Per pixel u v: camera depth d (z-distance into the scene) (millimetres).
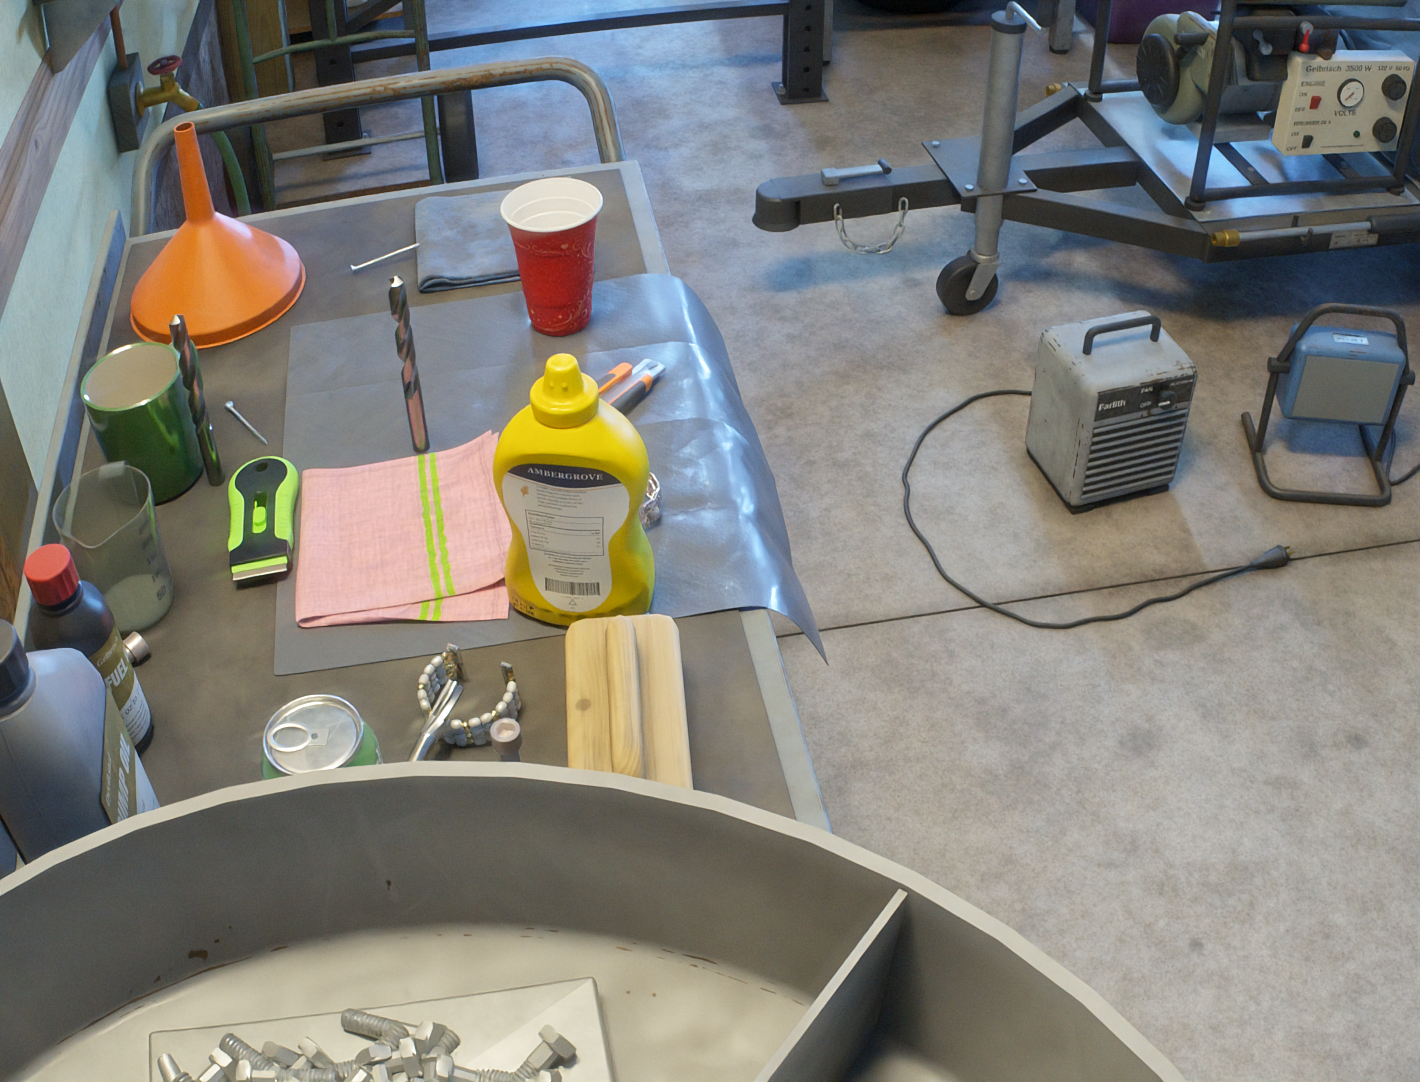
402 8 3442
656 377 1192
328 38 2959
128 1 2183
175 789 904
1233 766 2050
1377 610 2265
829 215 2578
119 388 1080
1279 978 1816
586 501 931
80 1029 498
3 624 674
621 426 923
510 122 3251
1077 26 3691
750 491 1124
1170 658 2187
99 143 2000
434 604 1015
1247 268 2915
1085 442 2285
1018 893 1905
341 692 964
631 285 1279
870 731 2083
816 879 492
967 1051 493
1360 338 2332
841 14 3680
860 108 3313
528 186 1191
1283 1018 1775
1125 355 2274
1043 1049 466
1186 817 1990
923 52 3533
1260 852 1950
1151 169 2652
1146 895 1903
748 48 3524
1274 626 2236
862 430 2522
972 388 2608
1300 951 1843
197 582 1030
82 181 1898
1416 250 3014
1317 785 2028
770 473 1209
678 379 1191
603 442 908
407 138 2955
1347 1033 1758
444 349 1216
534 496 933
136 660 970
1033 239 2949
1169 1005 1791
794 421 2534
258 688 964
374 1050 479
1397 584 2306
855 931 496
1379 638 2224
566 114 3276
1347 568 2328
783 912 507
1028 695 2133
